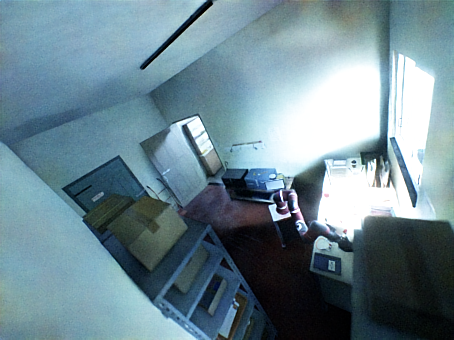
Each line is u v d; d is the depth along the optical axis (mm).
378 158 2019
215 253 1102
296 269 2184
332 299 1544
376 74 1779
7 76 894
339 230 1604
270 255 2491
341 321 1609
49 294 191
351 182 1970
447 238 526
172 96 3745
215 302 1118
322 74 2048
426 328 458
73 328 173
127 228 920
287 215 2189
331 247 1506
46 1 591
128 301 478
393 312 492
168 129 4188
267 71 2378
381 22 1551
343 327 1569
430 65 799
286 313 1843
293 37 1995
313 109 2333
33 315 143
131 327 315
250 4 1533
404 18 1110
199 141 5344
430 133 856
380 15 1530
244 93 2766
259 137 3106
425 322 446
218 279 1287
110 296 380
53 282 222
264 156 3298
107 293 381
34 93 1248
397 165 1626
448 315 398
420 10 849
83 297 259
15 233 253
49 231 429
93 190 3170
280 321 1805
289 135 2756
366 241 625
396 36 1344
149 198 1145
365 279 676
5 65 804
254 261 2514
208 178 5510
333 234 1236
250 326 1483
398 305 463
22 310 137
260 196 3437
